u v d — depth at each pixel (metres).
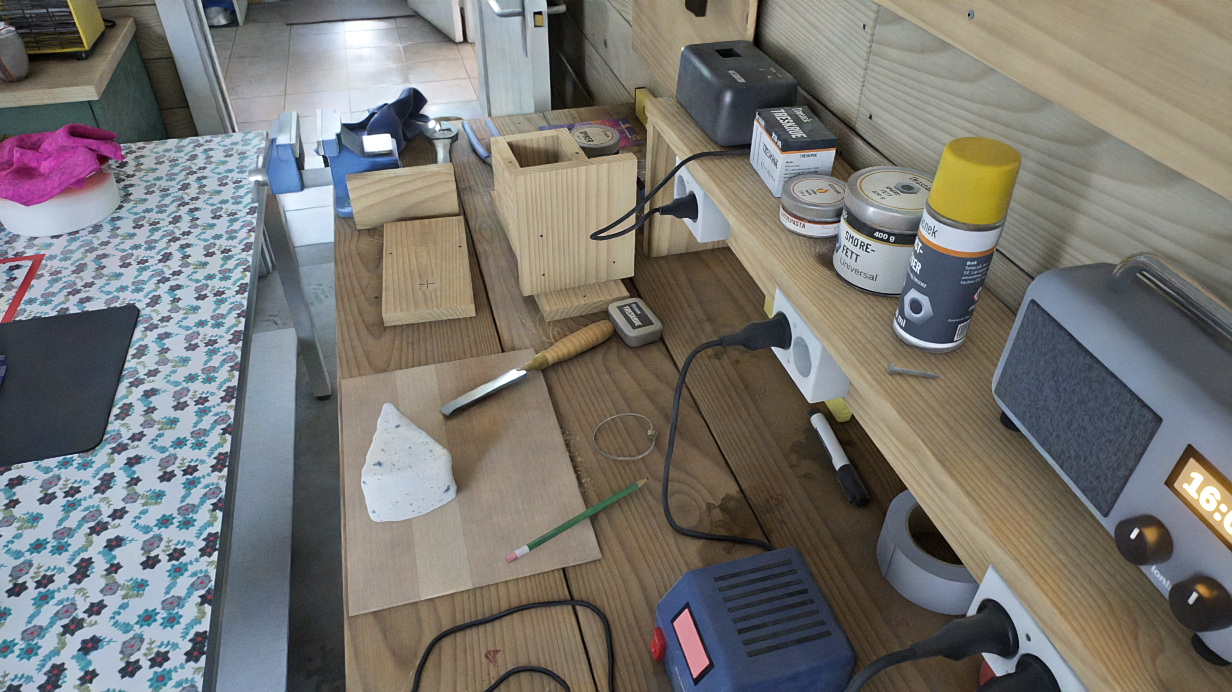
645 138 1.562
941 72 0.770
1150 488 0.470
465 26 4.650
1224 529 0.425
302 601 1.791
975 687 0.702
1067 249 0.657
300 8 5.083
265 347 2.114
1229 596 0.427
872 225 0.705
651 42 1.478
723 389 1.000
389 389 0.986
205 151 1.775
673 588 0.693
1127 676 0.455
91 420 1.116
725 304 1.140
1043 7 0.602
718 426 0.949
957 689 0.701
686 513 0.848
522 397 0.978
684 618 0.669
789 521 0.841
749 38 1.098
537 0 1.716
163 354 1.234
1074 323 0.514
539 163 1.271
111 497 1.015
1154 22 0.518
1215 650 0.446
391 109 1.498
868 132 0.904
